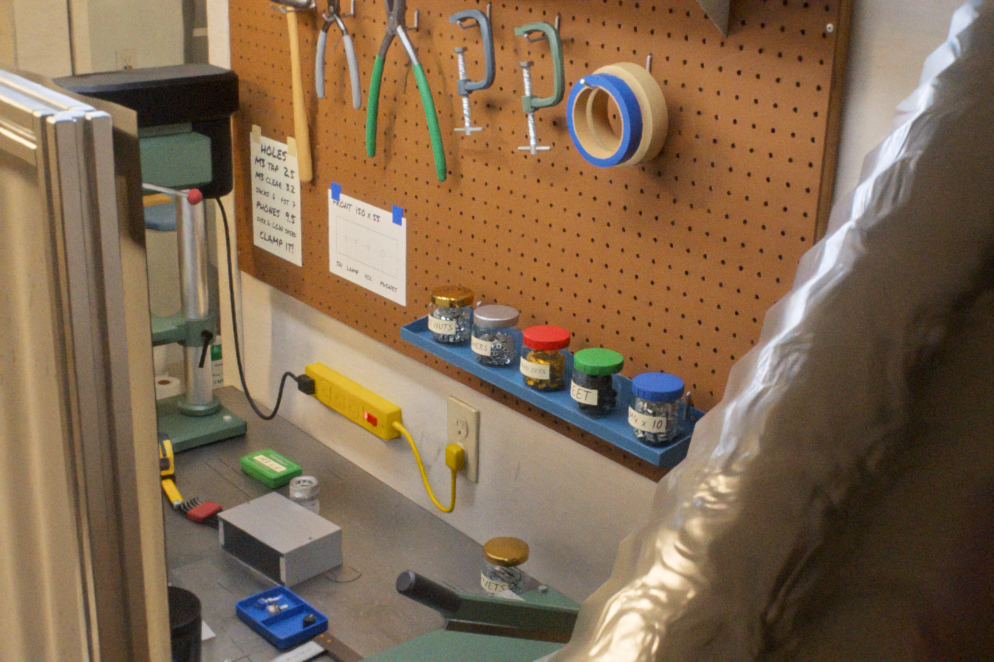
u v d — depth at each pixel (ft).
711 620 0.770
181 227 7.083
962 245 0.839
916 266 0.852
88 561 3.271
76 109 3.007
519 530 6.165
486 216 5.766
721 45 4.575
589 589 5.849
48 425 3.862
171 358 15.176
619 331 5.254
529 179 5.496
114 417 3.180
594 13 5.014
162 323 7.016
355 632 5.631
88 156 2.984
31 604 4.362
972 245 0.836
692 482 0.858
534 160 5.448
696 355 4.953
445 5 5.699
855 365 0.824
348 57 6.151
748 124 4.546
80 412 3.120
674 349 5.037
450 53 5.737
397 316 6.459
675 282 4.963
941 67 1.008
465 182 5.834
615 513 5.612
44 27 9.947
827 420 0.807
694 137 4.749
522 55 5.378
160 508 3.342
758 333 4.697
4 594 4.629
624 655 0.804
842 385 0.826
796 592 0.757
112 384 3.151
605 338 5.326
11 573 4.400
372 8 6.118
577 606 5.563
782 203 4.500
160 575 3.435
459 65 5.541
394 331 6.506
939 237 0.848
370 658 5.172
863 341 0.835
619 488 5.561
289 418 7.687
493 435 6.177
